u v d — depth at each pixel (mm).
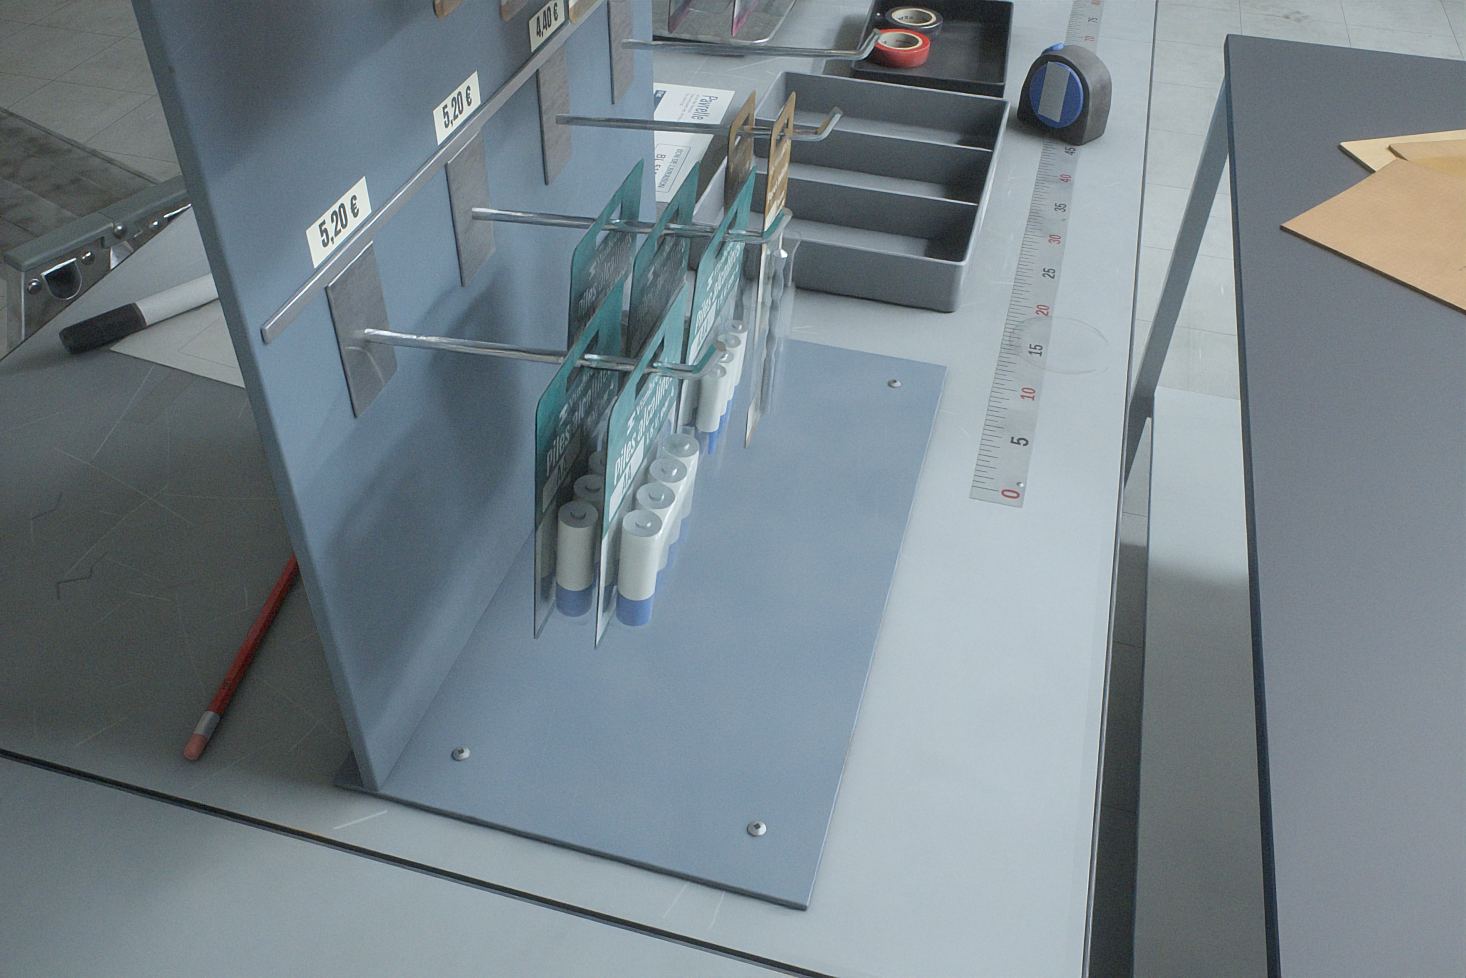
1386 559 893
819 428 757
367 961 503
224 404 771
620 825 548
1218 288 2608
